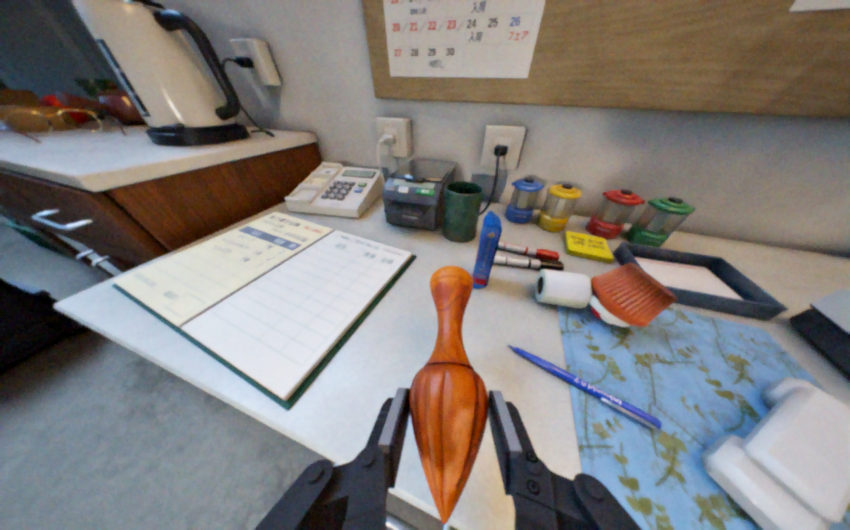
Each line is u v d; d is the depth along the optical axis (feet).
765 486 0.462
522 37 1.180
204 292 0.922
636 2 0.994
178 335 0.800
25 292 2.796
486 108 1.476
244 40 1.598
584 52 1.141
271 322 0.813
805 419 0.535
